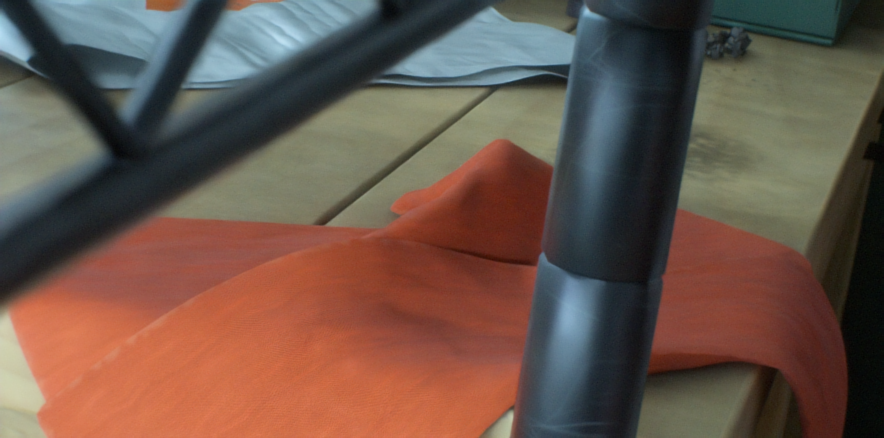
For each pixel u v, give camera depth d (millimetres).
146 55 794
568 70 914
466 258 607
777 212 757
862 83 986
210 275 601
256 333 555
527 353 483
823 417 655
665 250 475
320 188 702
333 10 911
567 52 907
